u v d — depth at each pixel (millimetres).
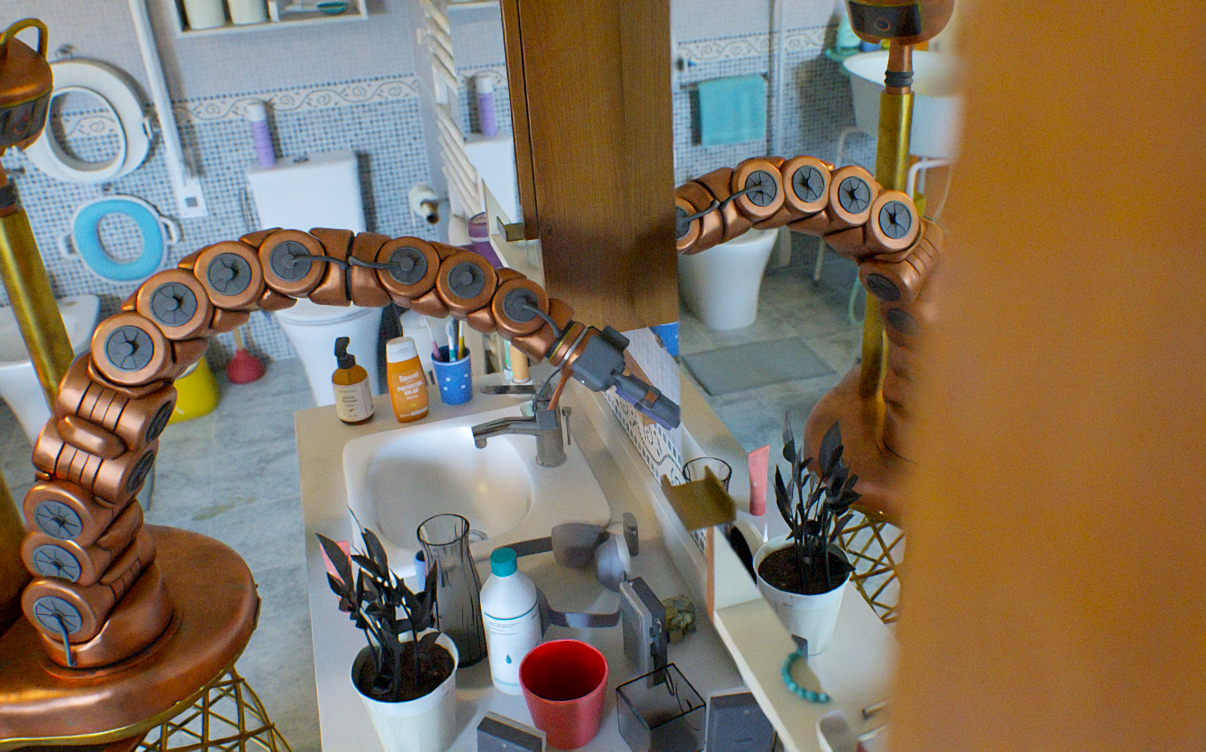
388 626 1156
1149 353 105
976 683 150
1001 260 126
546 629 1404
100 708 1290
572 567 1523
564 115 1327
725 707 1127
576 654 1282
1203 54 92
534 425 1720
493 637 1283
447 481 1904
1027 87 115
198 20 3339
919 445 153
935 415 147
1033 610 133
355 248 1209
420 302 1227
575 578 1526
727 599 947
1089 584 121
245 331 3994
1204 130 94
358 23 3621
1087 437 117
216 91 3582
